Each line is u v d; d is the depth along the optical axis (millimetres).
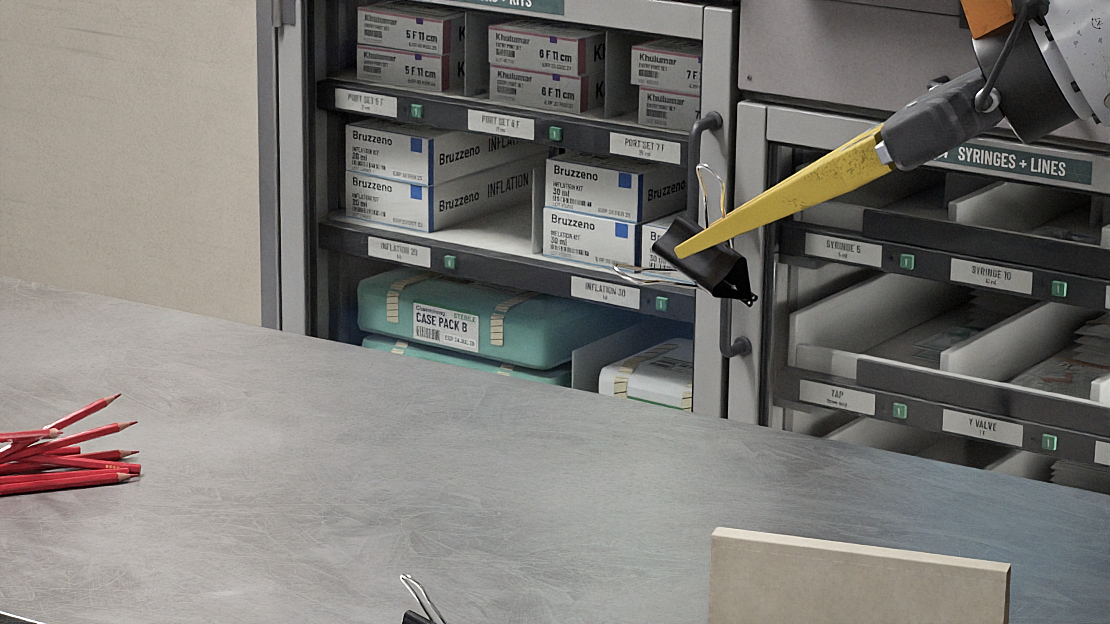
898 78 3013
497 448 2161
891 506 2050
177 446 2156
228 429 2196
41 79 4771
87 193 4769
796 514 2032
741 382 3212
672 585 1898
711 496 2065
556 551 1956
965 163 2991
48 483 2057
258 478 2090
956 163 2997
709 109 3155
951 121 1342
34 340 2414
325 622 1830
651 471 2116
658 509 2038
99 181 4747
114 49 4661
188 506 2031
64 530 1982
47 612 1839
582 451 2157
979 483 2099
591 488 2079
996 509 2047
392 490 2069
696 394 3251
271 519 2008
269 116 3521
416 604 1861
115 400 2261
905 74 3007
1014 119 1370
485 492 2067
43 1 4728
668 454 2153
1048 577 1921
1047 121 1374
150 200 4691
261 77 3514
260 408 2246
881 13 3007
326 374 2333
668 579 1909
